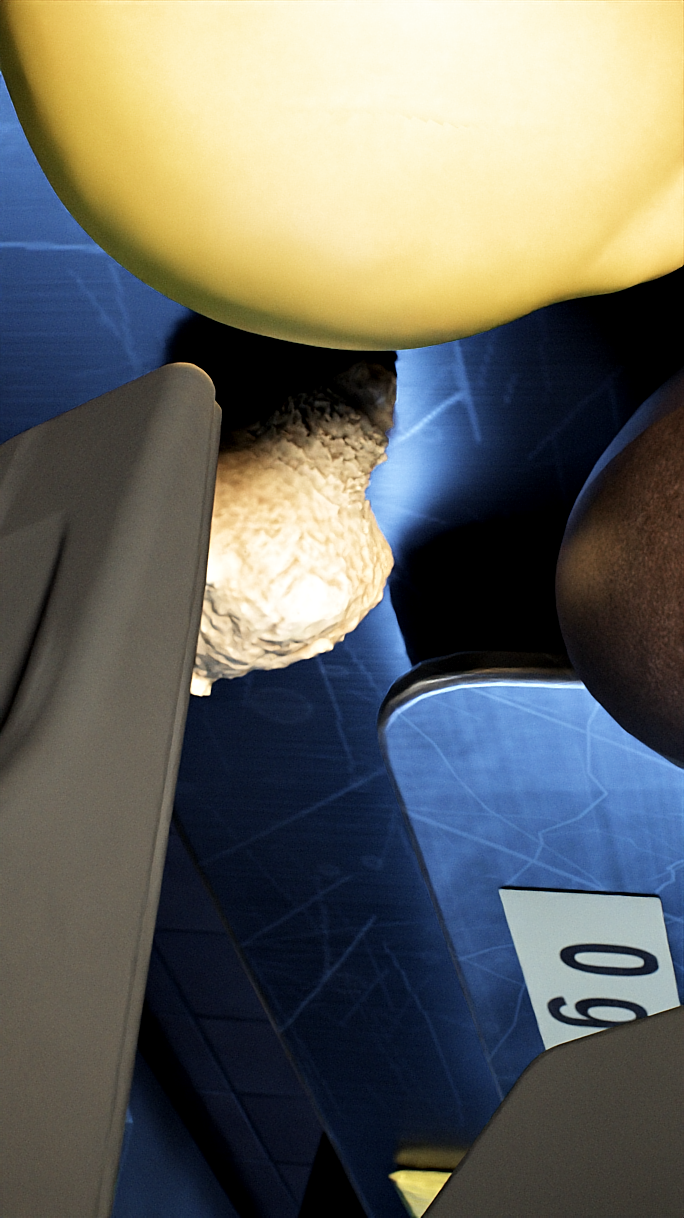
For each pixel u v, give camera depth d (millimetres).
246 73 166
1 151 261
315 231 174
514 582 310
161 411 103
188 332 280
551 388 277
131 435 102
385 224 173
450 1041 429
